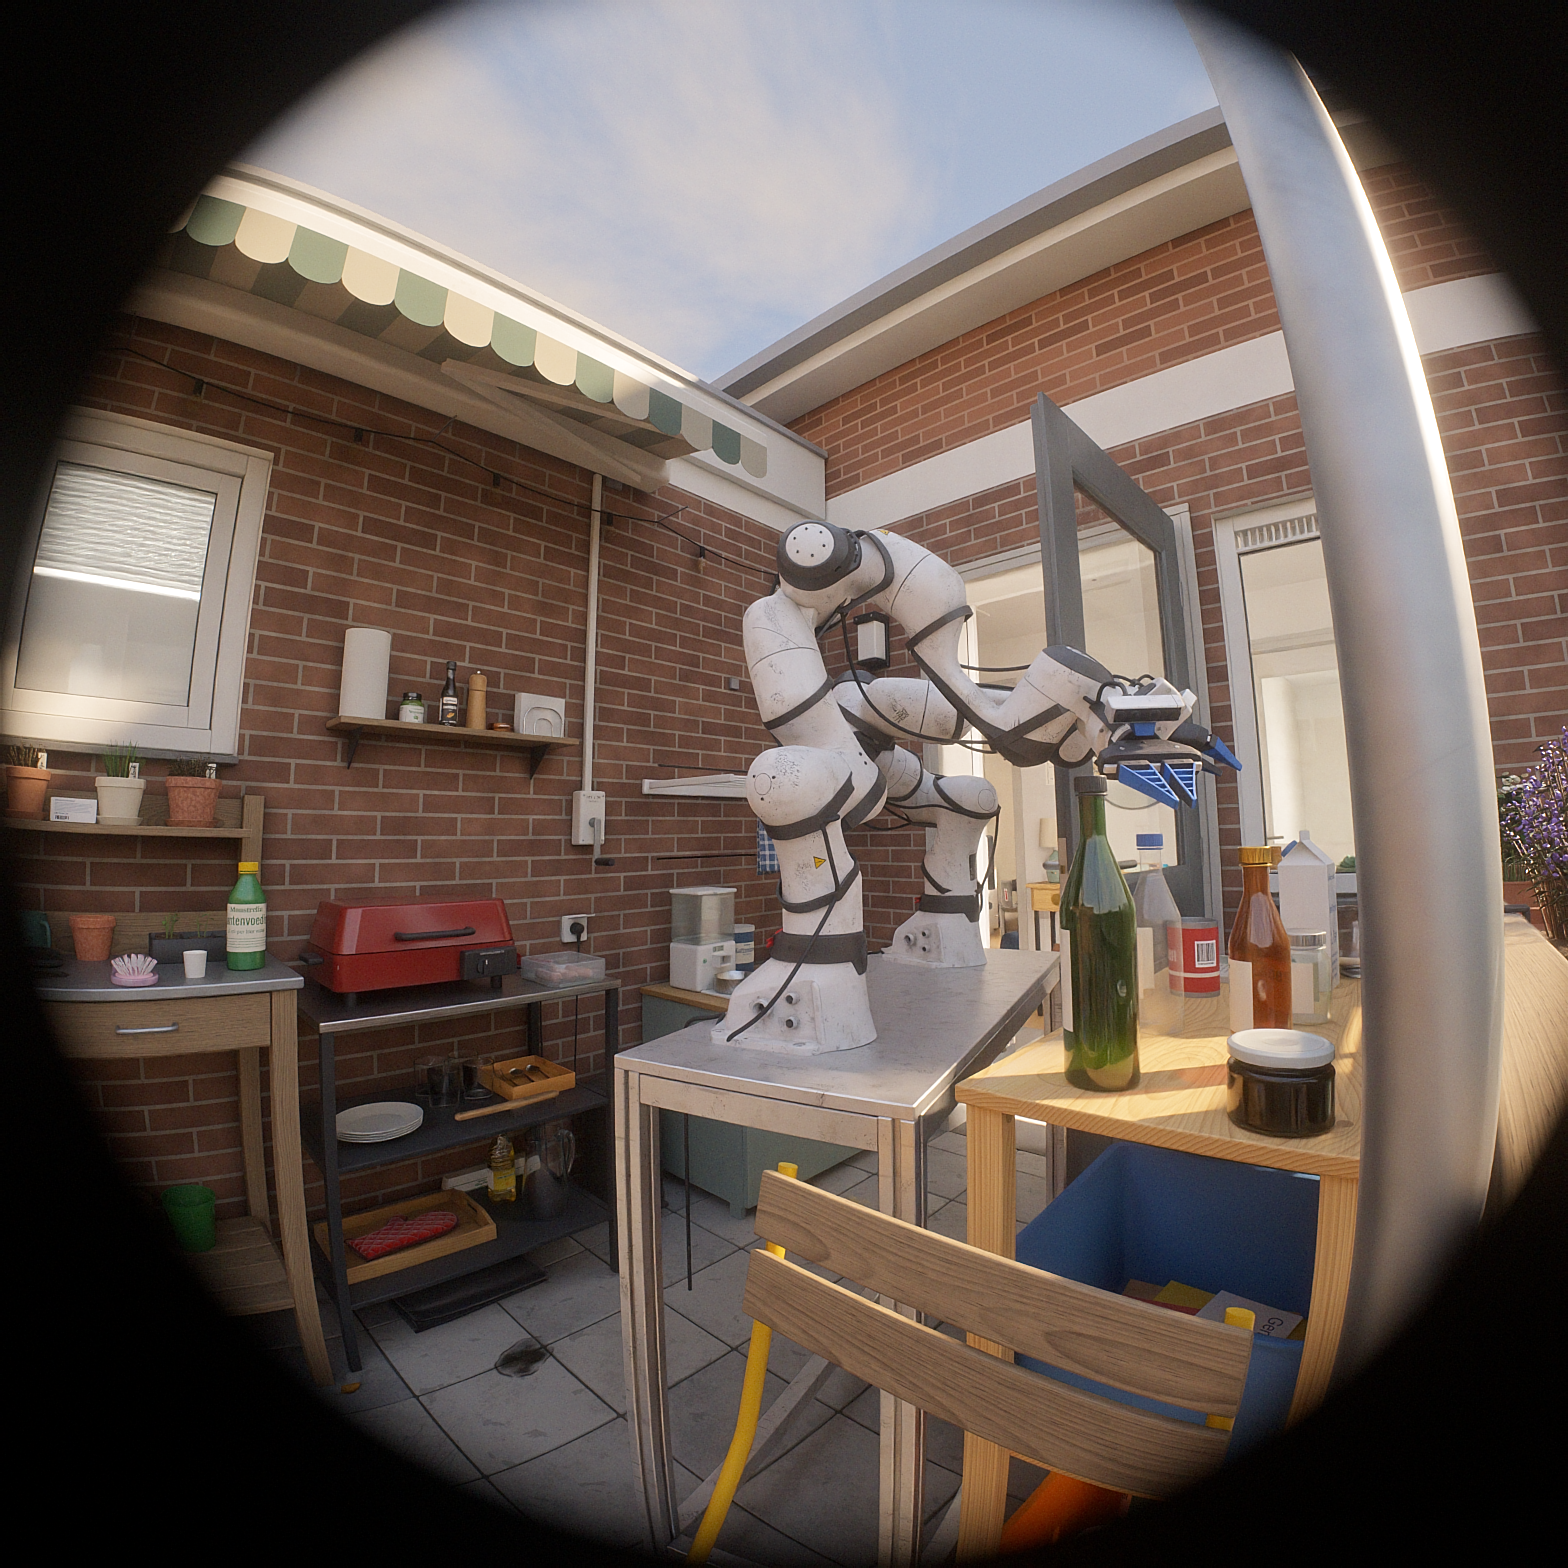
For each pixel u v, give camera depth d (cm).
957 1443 114.0
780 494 309.7
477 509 211.7
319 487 177.6
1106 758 85.7
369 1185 169.5
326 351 168.7
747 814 284.3
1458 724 12.5
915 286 271.8
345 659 173.1
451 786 199.3
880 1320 50.2
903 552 103.8
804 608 106.5
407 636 193.4
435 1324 143.0
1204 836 215.3
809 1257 55.8
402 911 154.6
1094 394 251.0
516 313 156.4
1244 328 216.8
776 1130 76.6
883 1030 98.1
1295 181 14.5
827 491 335.2
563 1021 217.6
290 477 172.1
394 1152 139.2
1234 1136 53.0
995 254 253.9
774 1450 113.5
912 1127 69.8
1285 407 207.8
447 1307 145.9
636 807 245.6
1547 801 70.4
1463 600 12.8
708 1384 131.8
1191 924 101.4
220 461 163.0
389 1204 170.1
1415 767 12.8
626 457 237.4
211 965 130.9
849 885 93.9
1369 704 13.6
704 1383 132.0
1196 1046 77.3
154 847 144.0
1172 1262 88.0
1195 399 226.8
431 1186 181.3
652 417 184.3
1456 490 175.9
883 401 317.1
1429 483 13.0
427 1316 141.6
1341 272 13.9
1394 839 13.0
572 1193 183.9
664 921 249.9
